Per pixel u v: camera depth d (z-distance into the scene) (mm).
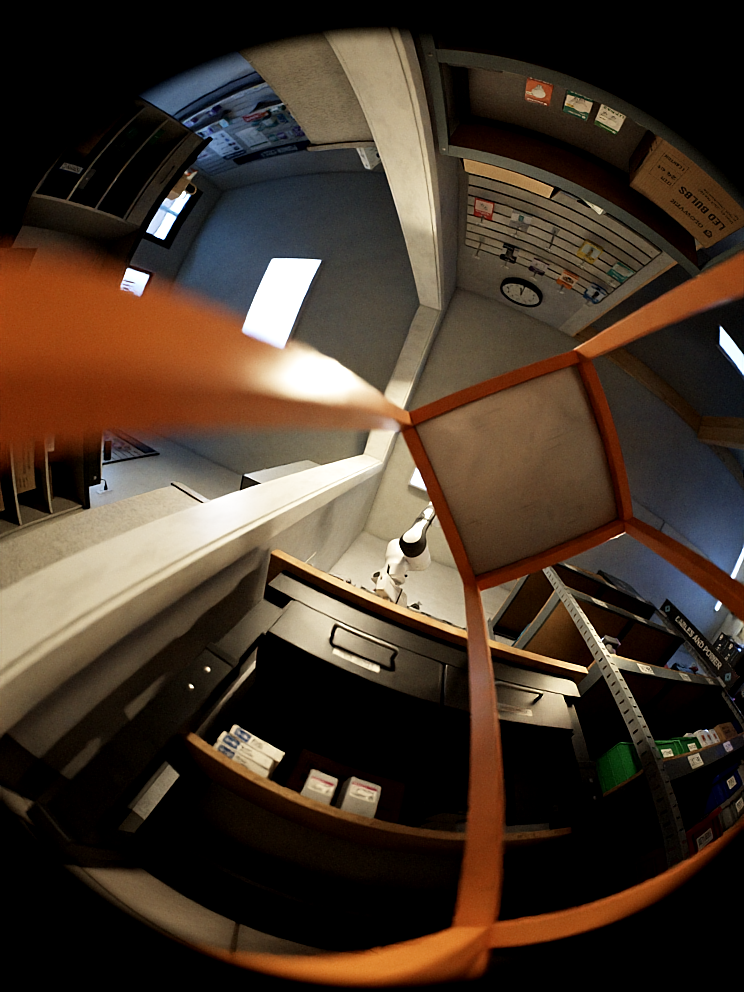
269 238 1808
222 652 419
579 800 255
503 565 632
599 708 697
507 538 614
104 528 455
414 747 509
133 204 378
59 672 132
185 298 52
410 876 280
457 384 1933
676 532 1677
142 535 373
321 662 484
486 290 1578
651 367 1462
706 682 506
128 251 584
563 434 526
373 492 2107
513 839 211
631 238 433
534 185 361
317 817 267
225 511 568
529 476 568
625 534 1895
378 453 1856
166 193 472
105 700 218
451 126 269
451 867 310
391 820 335
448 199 655
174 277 2065
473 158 329
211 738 495
